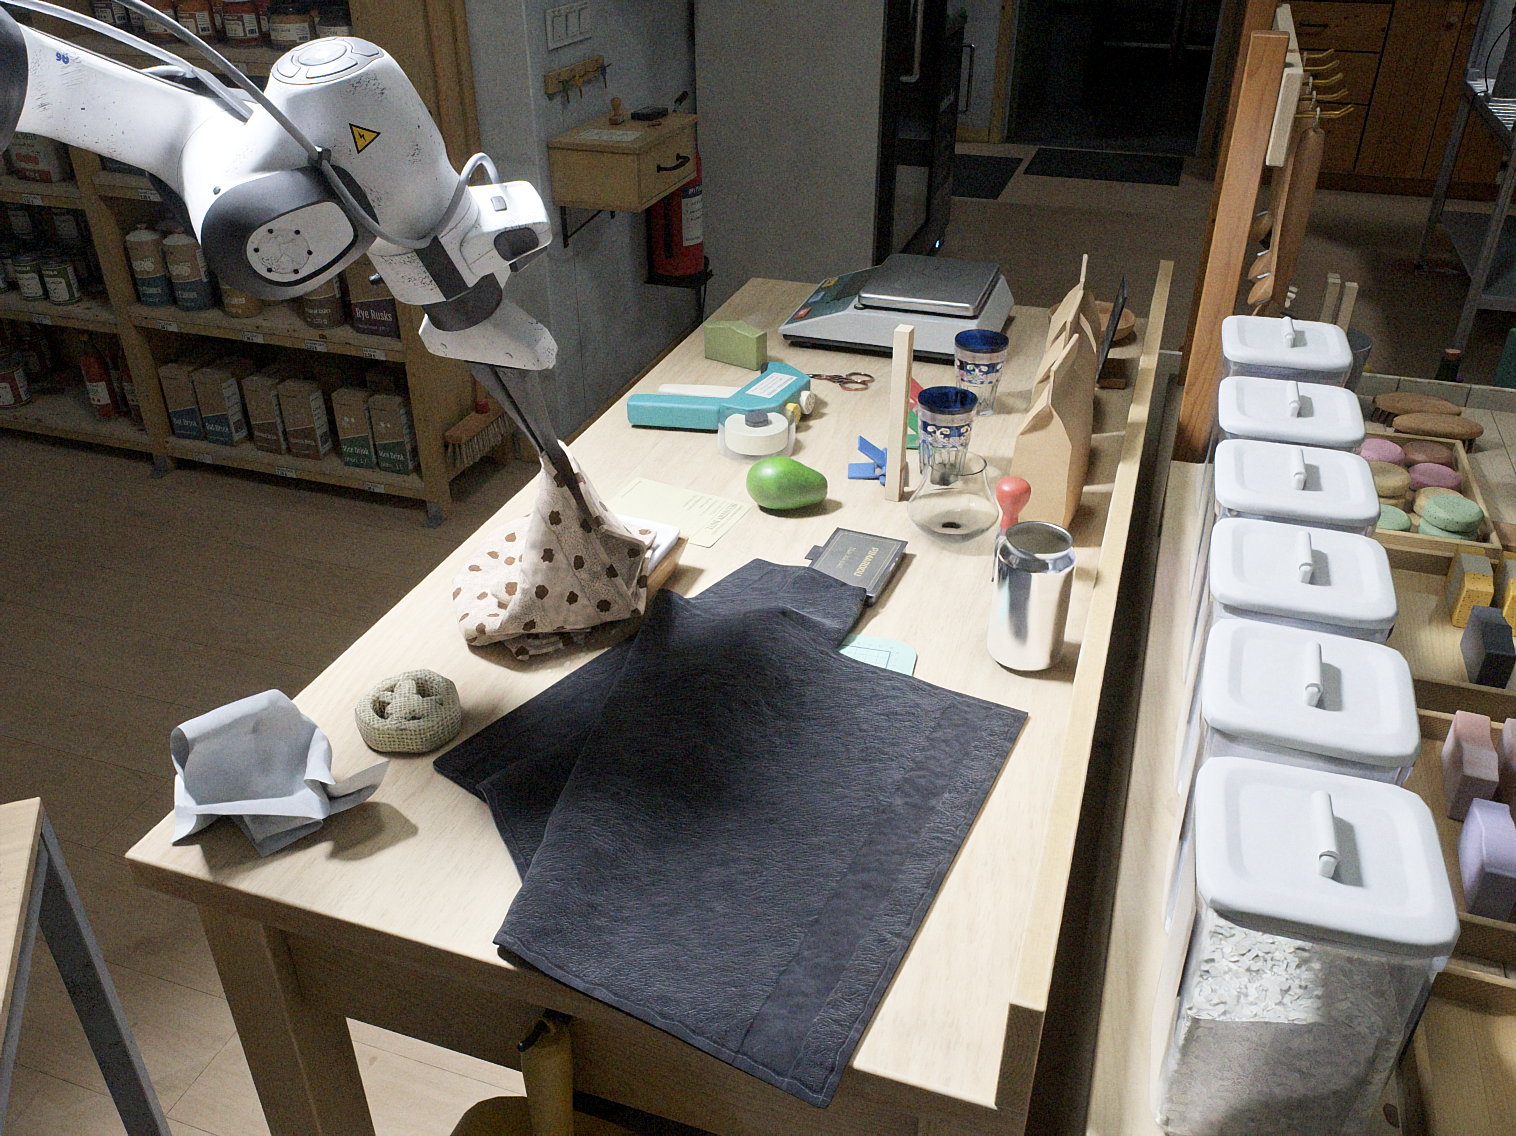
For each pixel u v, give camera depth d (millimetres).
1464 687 1173
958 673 1084
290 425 3191
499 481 3334
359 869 884
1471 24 5360
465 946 823
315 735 942
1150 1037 729
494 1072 1757
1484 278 3886
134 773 2315
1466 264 4179
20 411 3501
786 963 804
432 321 950
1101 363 1616
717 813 925
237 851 900
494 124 2980
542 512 1078
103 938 1972
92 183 2989
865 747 987
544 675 1084
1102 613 1001
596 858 865
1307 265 4915
